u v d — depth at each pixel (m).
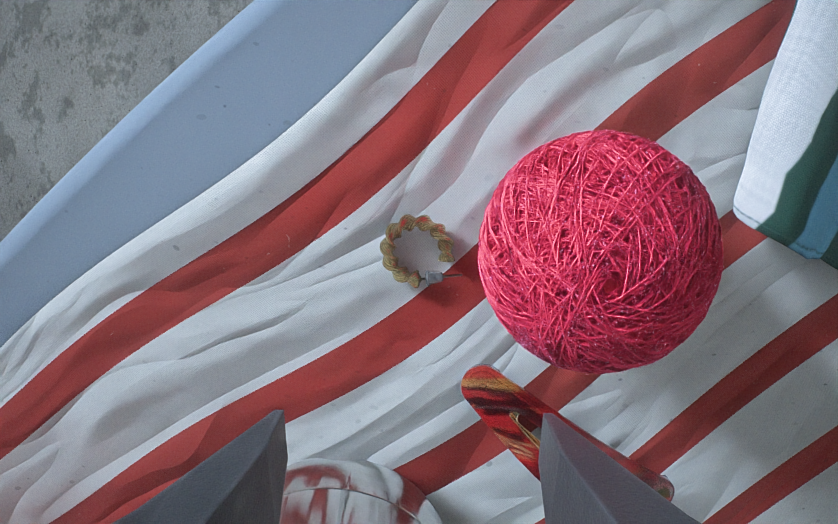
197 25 1.007
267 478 0.108
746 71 0.197
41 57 1.017
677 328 0.161
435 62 0.196
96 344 0.222
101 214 0.211
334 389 0.227
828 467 0.239
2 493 0.242
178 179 0.208
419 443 0.234
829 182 0.186
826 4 0.173
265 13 0.194
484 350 0.223
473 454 0.235
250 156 0.206
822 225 0.192
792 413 0.231
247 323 0.220
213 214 0.209
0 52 1.012
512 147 0.204
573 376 0.226
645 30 0.194
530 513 0.242
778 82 0.184
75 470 0.238
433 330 0.221
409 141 0.203
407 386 0.227
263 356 0.224
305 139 0.203
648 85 0.198
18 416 0.231
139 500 0.242
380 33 0.195
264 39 0.195
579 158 0.161
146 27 1.007
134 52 1.018
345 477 0.212
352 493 0.205
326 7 0.193
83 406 0.230
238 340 0.222
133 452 0.235
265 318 0.220
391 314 0.220
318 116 0.201
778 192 0.186
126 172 0.207
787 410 0.231
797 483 0.240
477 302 0.218
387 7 0.193
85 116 1.046
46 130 1.052
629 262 0.152
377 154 0.204
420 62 0.196
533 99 0.200
